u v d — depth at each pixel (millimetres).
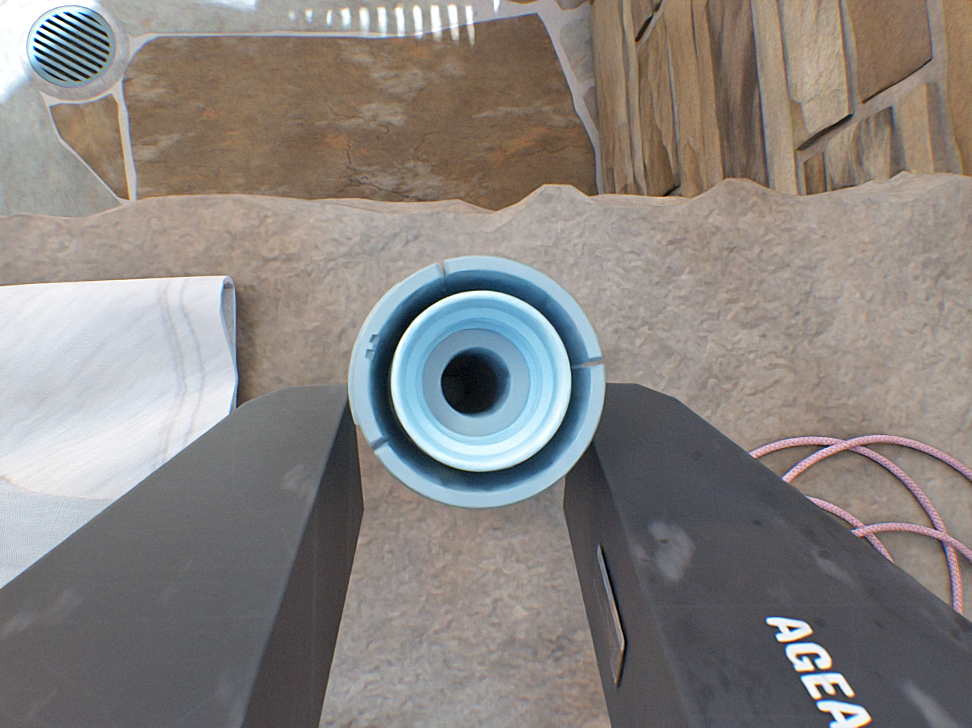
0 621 57
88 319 192
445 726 208
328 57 1185
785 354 226
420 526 212
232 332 208
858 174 503
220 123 1160
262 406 90
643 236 225
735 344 225
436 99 1197
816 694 51
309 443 82
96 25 1148
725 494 74
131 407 200
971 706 50
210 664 53
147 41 1161
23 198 1122
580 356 72
